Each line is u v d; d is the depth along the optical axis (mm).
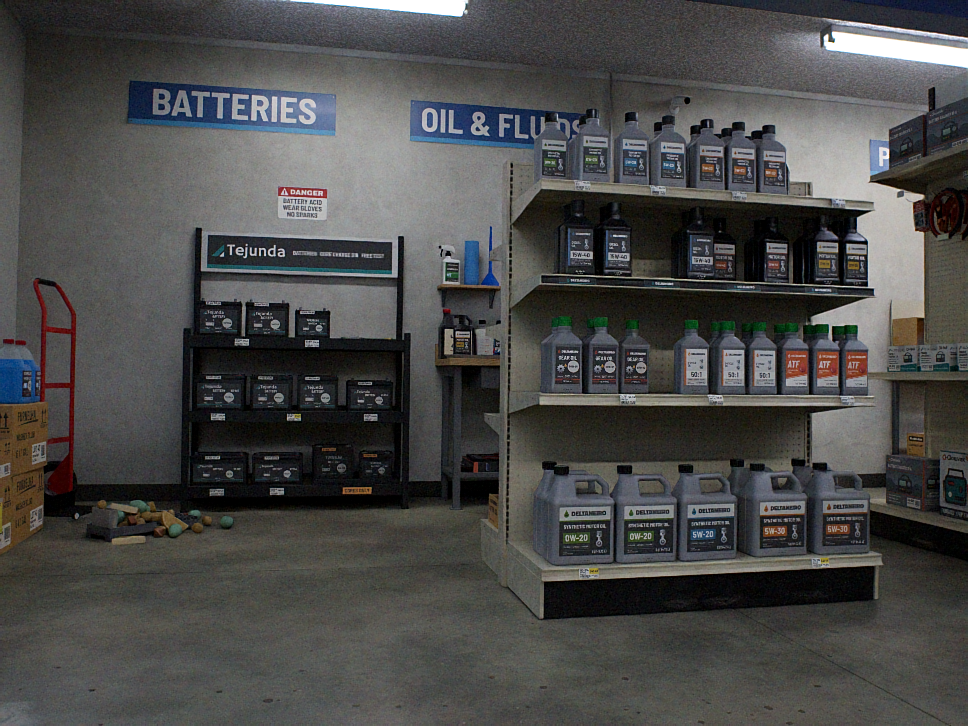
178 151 5109
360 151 5340
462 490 5435
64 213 4967
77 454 4959
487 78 5521
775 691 2082
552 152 2853
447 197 5452
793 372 2944
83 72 5001
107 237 5016
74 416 4960
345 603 2859
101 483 4985
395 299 5371
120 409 5015
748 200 2899
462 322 5003
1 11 4507
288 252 5199
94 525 3867
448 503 5136
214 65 5162
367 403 4912
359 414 4848
